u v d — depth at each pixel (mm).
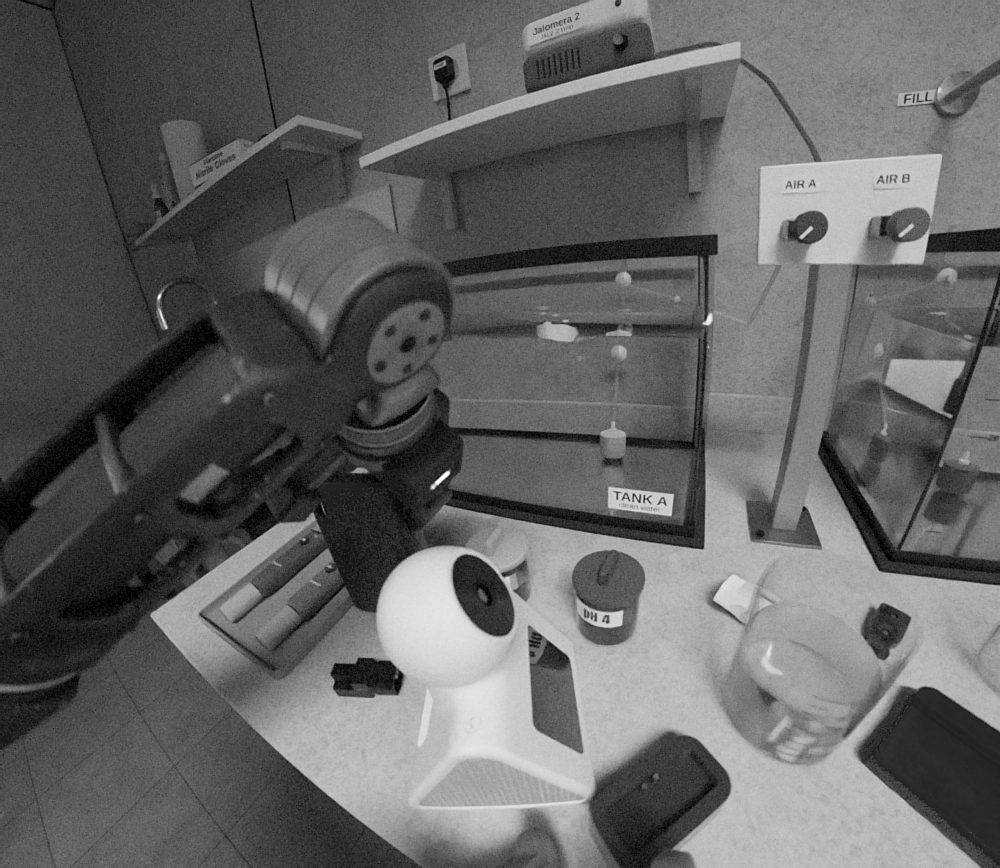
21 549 94
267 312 129
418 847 178
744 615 283
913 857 132
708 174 500
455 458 234
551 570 402
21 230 1076
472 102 594
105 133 1157
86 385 1345
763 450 562
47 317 1192
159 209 995
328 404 141
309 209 856
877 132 381
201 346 131
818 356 306
